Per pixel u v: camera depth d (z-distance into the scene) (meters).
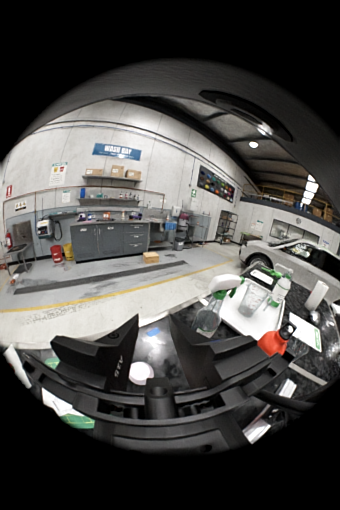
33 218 1.159
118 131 1.524
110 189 2.250
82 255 1.921
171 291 1.819
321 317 0.361
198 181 3.716
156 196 3.099
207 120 2.103
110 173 2.054
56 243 1.821
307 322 0.366
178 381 0.204
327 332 0.221
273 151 2.571
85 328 0.863
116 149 1.799
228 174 4.464
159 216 3.436
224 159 3.983
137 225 2.454
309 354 0.176
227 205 5.427
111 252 2.339
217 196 4.691
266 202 4.801
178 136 2.454
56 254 1.660
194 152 3.062
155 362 0.253
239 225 6.406
